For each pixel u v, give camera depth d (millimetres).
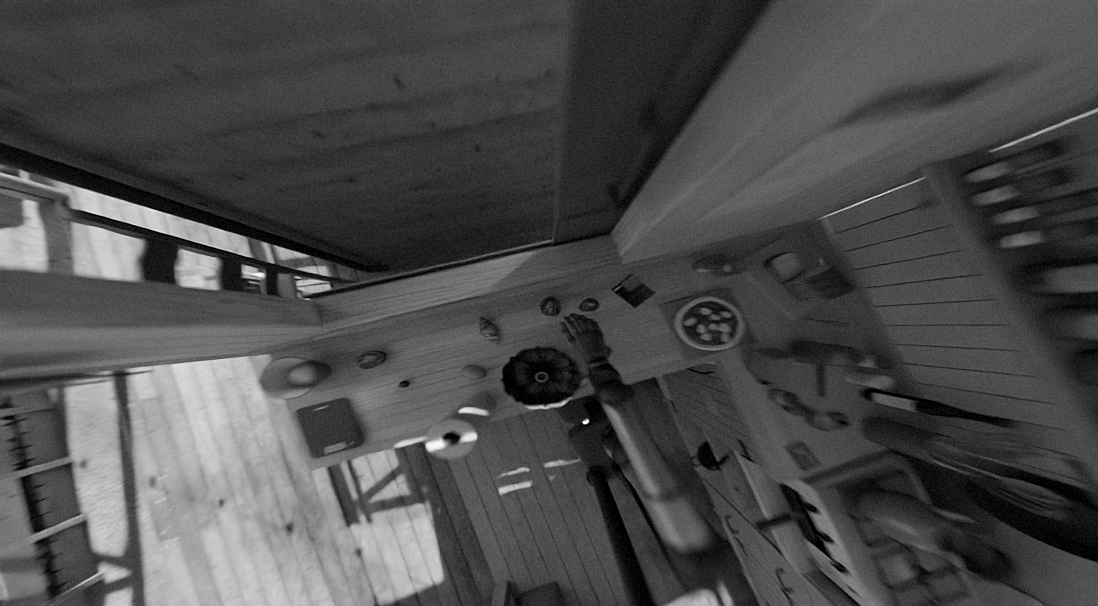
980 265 509
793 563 966
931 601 781
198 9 446
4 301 260
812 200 591
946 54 203
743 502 1273
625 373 839
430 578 1543
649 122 282
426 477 1600
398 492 1582
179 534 1496
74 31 436
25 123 541
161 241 795
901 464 831
